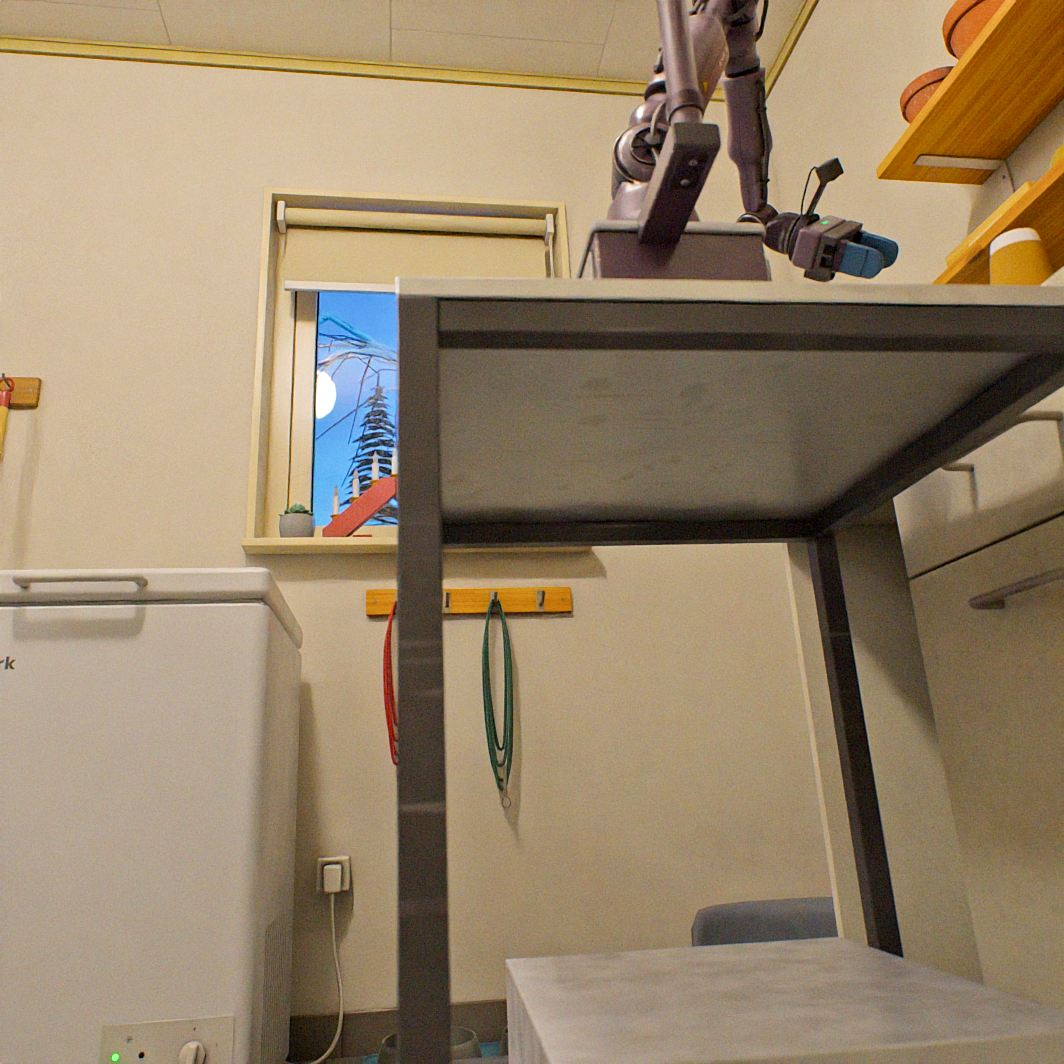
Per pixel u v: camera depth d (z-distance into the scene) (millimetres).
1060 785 786
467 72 2507
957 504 929
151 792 1256
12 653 1290
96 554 1953
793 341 612
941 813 1280
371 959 1775
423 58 2470
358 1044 1718
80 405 2056
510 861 1869
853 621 1356
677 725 2010
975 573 901
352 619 1985
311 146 2371
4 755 1246
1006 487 855
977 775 898
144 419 2066
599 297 596
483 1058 900
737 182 2530
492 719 1908
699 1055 536
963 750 920
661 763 1978
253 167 2325
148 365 2110
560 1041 580
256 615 1356
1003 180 1591
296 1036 1708
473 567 2062
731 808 1967
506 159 2445
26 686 1278
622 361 685
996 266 888
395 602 1966
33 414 2034
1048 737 800
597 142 2507
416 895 468
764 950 860
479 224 2375
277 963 1461
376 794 1875
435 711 499
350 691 1935
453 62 2488
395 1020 1739
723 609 2113
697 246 818
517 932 1827
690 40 742
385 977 1768
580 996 704
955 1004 626
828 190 2246
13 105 2285
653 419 796
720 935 1808
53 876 1207
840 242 1143
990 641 878
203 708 1302
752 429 829
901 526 1032
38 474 1992
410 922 463
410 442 549
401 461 544
